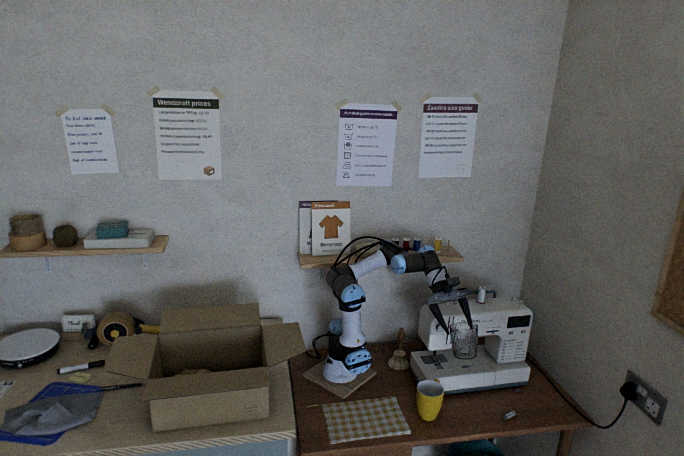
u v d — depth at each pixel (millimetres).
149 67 1538
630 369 1467
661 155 1335
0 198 1585
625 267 1476
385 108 1713
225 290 1829
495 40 1705
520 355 1754
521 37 1718
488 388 1726
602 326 1582
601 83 1557
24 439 1244
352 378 1744
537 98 1802
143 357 1317
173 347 1461
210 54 1558
